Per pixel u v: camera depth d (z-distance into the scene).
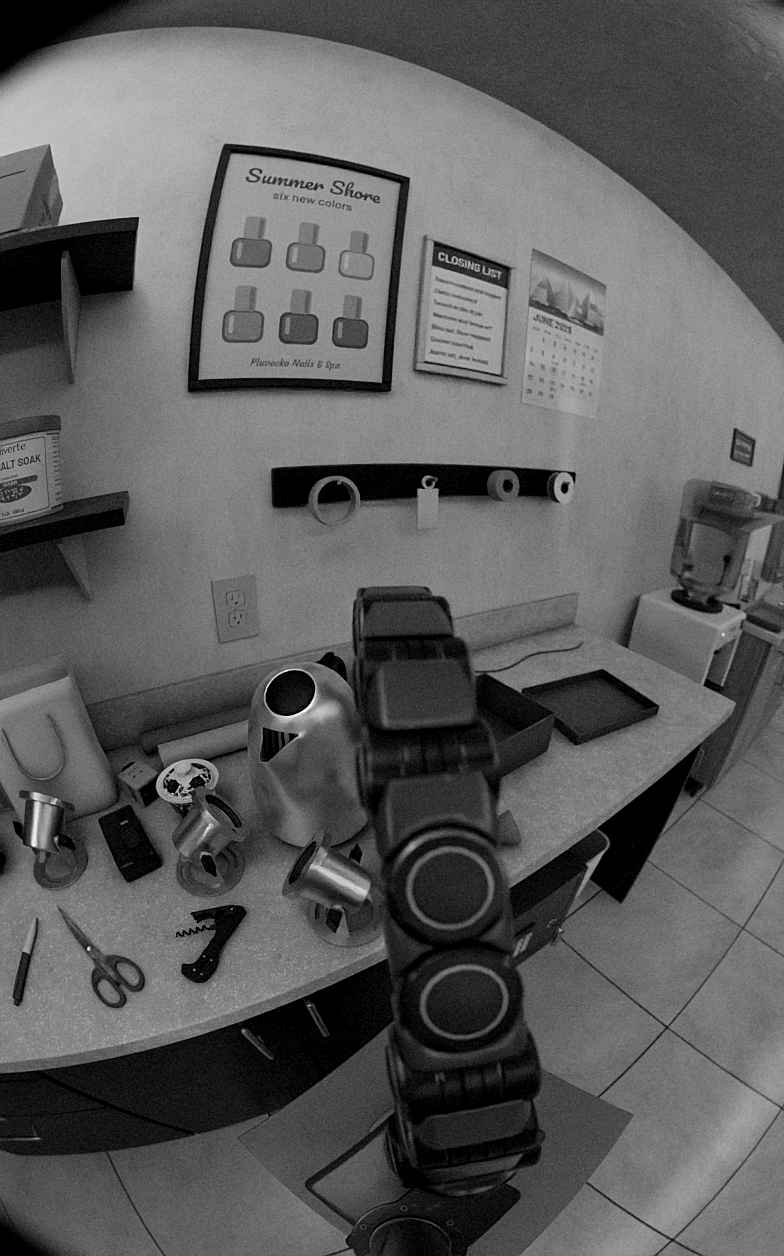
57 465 0.410
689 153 0.572
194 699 0.778
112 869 0.478
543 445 1.072
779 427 2.104
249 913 0.473
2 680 0.472
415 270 0.689
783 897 1.361
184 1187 0.390
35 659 0.569
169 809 0.604
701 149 0.535
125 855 0.473
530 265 0.815
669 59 0.235
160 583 0.679
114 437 0.534
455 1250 0.116
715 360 1.418
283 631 0.864
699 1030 0.934
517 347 0.903
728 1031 0.906
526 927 1.054
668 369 1.257
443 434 0.897
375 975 0.564
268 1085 0.562
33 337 0.369
